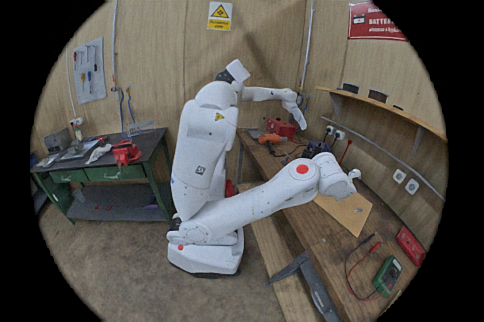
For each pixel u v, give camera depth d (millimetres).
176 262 862
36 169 447
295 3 797
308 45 978
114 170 763
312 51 998
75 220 978
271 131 1280
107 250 880
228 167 1767
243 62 1119
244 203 307
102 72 767
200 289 828
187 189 263
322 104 1054
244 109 1395
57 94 620
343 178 257
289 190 287
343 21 566
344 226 461
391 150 535
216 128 235
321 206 558
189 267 812
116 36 643
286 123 1176
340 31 638
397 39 279
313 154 889
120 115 1068
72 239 775
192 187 264
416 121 278
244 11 822
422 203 328
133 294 642
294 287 741
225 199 340
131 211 1163
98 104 919
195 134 238
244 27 920
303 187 277
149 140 1008
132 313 501
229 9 789
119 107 1024
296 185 282
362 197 607
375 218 480
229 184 1854
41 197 791
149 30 732
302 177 285
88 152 754
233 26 899
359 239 400
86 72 695
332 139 1006
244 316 667
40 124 621
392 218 461
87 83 749
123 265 824
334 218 502
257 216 304
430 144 289
